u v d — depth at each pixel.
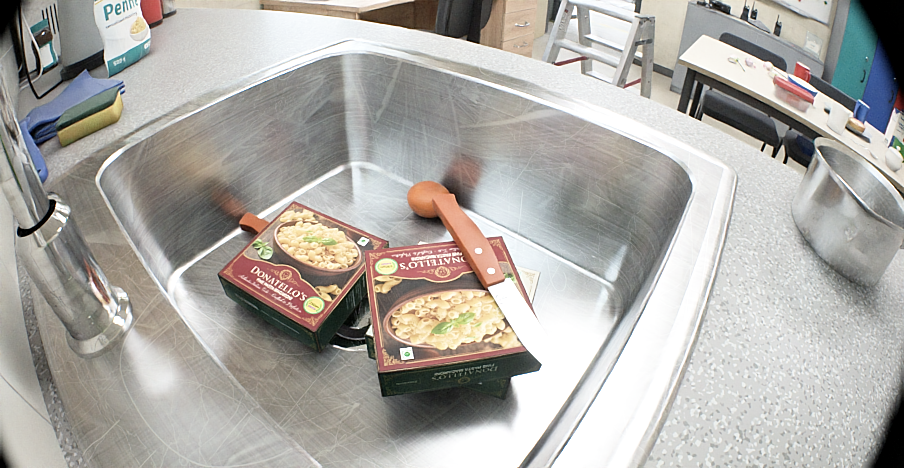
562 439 0.176
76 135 0.386
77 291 0.165
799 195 0.293
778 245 0.272
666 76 3.335
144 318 0.207
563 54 3.455
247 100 0.465
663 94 2.960
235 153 0.483
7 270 0.200
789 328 0.212
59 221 0.150
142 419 0.162
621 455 0.161
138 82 0.523
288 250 0.437
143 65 0.595
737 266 0.254
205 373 0.187
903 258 0.265
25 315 0.197
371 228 0.535
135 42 0.595
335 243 0.449
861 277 0.231
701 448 0.162
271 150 0.525
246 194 0.520
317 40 0.591
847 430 0.150
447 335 0.332
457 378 0.329
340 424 0.347
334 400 0.364
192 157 0.436
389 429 0.346
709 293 0.231
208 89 0.462
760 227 0.288
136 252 0.249
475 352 0.321
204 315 0.424
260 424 0.170
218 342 0.400
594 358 0.400
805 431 0.157
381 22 2.579
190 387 0.180
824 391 0.173
